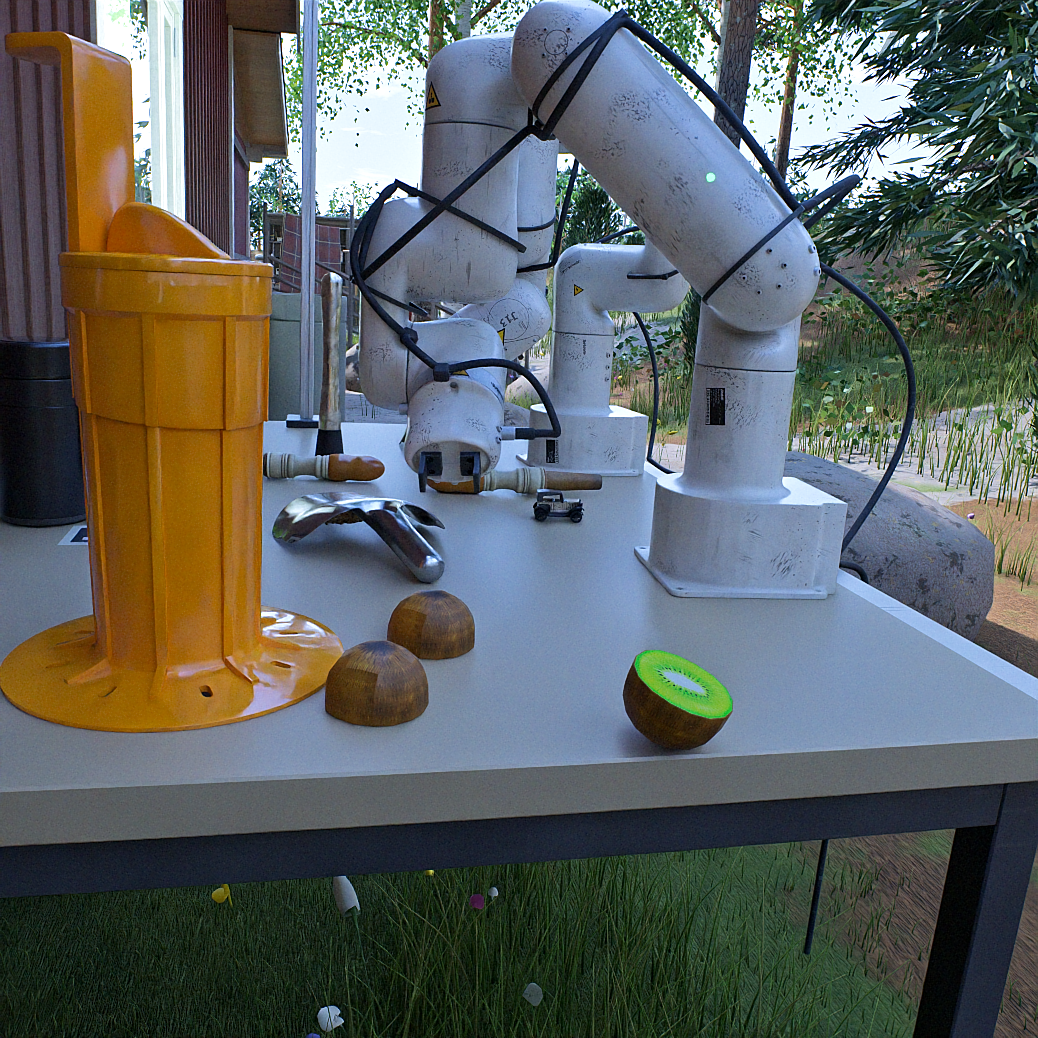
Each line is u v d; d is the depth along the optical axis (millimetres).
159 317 458
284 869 453
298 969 1289
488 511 963
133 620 502
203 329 469
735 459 729
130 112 510
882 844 1676
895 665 609
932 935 1434
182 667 510
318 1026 1156
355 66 10823
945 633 685
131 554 492
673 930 1399
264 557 762
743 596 728
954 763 509
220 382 482
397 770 442
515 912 1437
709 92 595
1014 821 542
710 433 735
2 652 546
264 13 5757
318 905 1425
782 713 528
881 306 7594
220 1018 1168
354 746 462
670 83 601
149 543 490
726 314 637
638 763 467
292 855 452
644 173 606
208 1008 1208
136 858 436
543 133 628
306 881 1481
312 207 1366
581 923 1286
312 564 751
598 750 473
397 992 1258
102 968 1242
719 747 483
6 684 498
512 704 520
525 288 987
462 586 718
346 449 1265
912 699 557
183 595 501
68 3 2035
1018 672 616
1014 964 1376
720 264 611
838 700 549
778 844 1659
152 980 1250
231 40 5811
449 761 453
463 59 707
